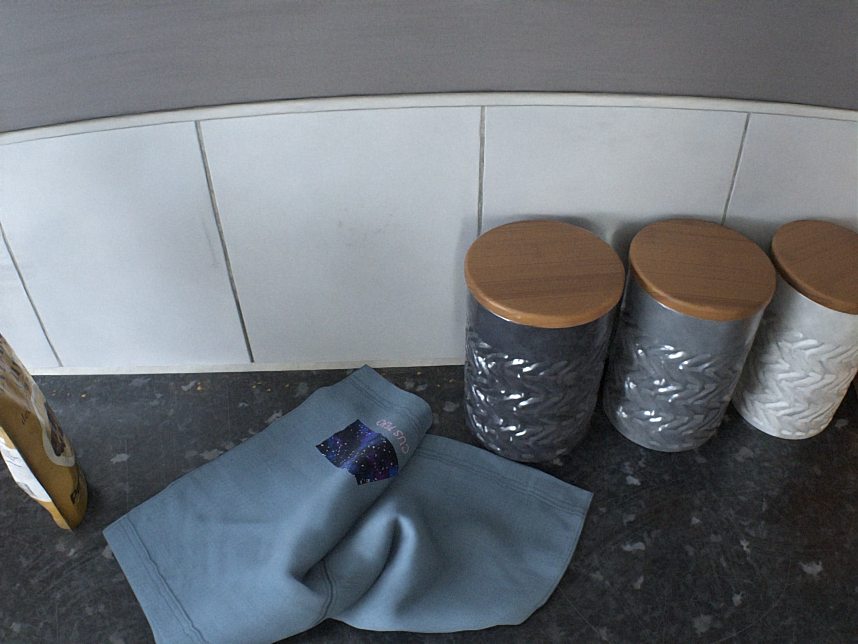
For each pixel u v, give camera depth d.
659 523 0.523
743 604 0.464
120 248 0.555
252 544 0.500
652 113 0.499
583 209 0.554
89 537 0.508
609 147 0.517
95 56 0.450
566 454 0.577
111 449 0.577
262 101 0.487
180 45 0.453
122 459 0.569
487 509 0.533
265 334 0.627
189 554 0.499
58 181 0.508
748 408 0.589
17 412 0.432
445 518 0.526
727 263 0.506
